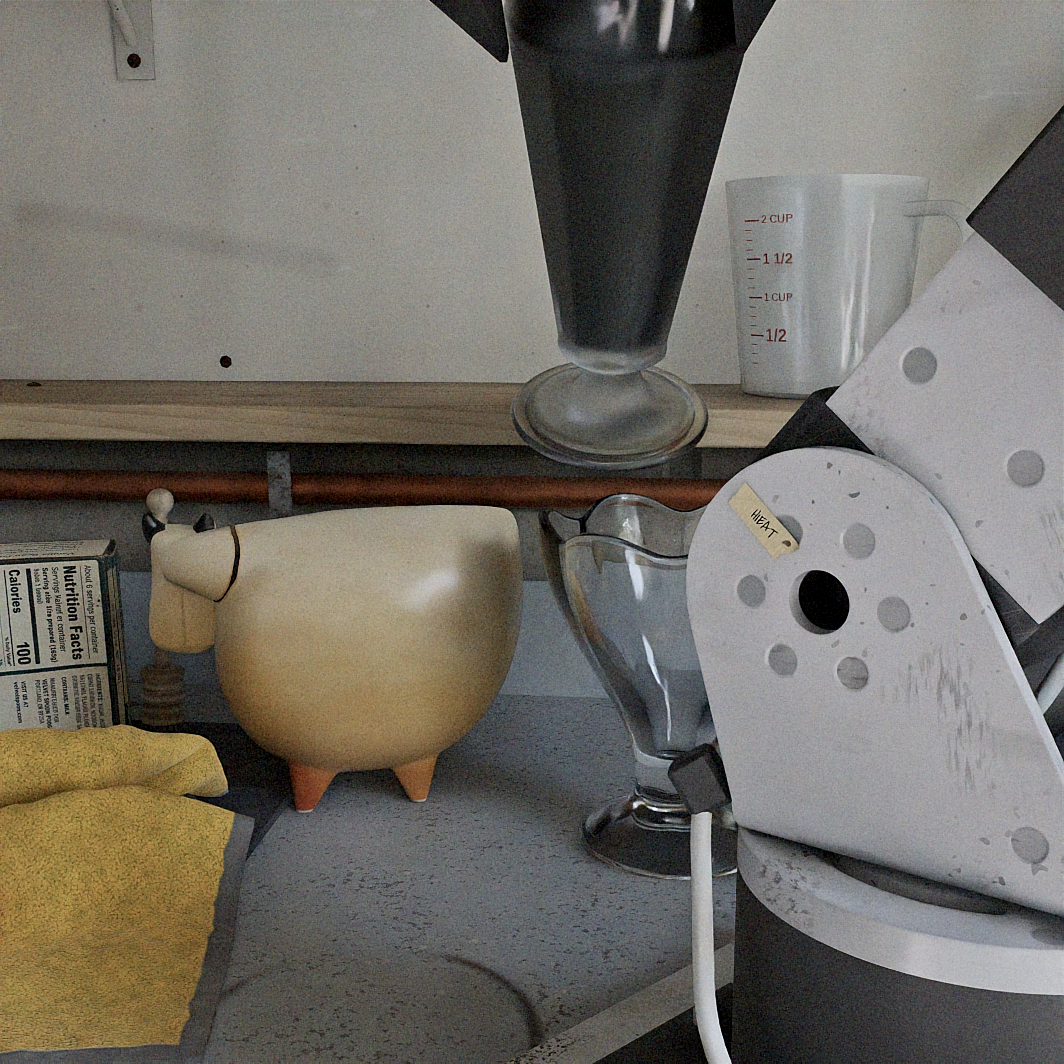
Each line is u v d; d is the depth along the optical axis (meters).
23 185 0.776
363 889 0.466
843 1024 0.237
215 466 0.692
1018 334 0.217
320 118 0.749
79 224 0.777
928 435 0.229
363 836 0.510
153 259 0.776
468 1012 0.388
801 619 0.246
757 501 0.245
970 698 0.226
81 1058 0.360
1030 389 0.217
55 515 0.708
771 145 0.725
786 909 0.245
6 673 0.573
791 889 0.243
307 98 0.748
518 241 0.750
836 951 0.236
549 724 0.638
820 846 0.252
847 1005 0.236
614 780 0.567
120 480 0.680
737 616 0.252
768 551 0.245
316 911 0.450
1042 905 0.226
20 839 0.427
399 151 0.748
